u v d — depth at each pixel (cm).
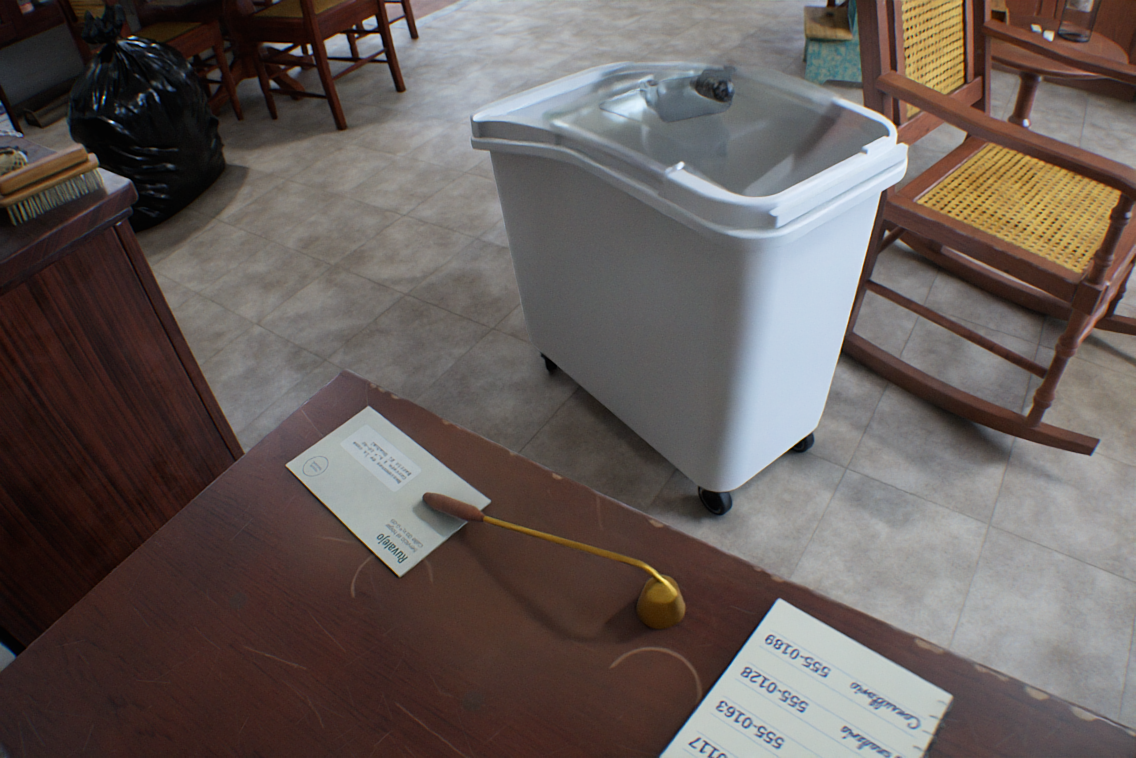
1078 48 172.1
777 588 50.1
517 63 331.3
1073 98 278.2
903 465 149.2
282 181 264.4
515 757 42.8
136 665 48.2
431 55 350.6
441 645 48.8
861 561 133.7
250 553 55.2
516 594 51.4
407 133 284.1
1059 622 119.3
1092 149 244.9
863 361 170.5
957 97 154.7
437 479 59.4
